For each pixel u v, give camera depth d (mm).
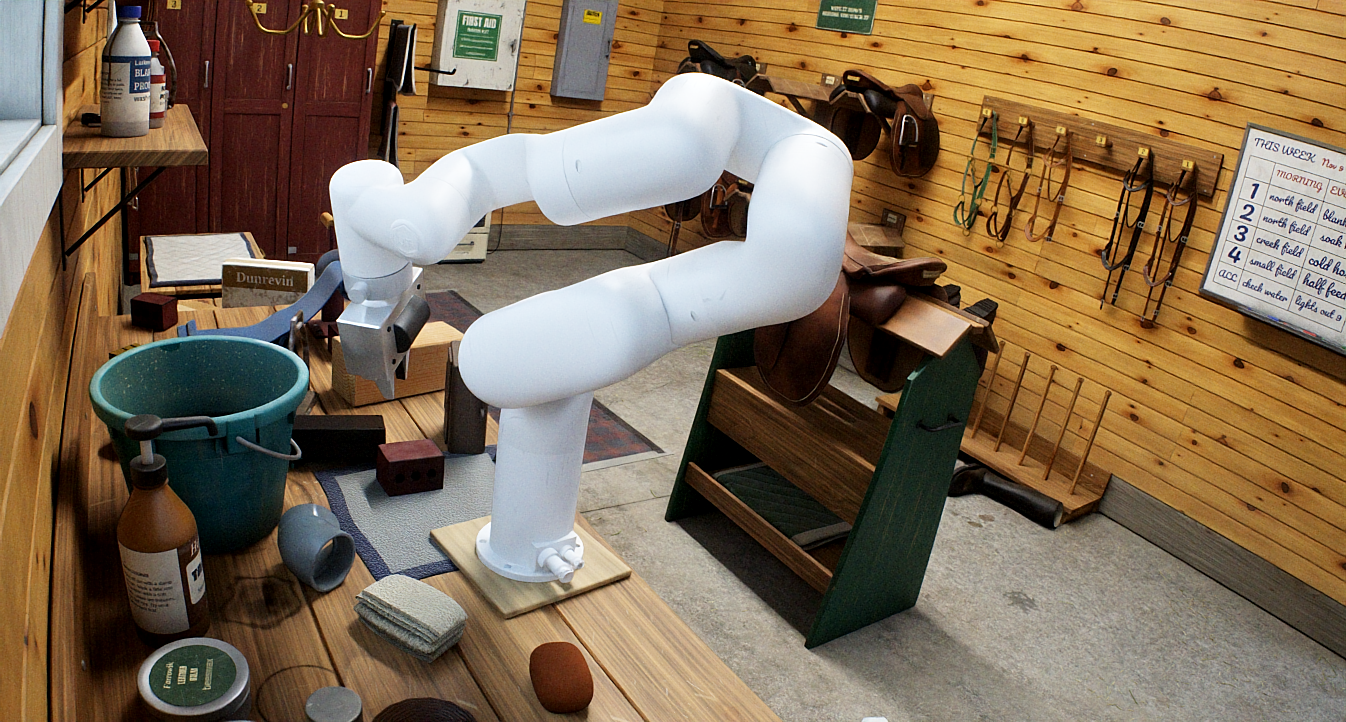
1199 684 2264
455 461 1131
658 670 809
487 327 744
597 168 662
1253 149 2628
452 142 5217
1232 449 2828
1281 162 2544
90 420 1021
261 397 955
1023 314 3598
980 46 3608
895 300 2068
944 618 2477
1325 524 2516
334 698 434
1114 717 2093
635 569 2495
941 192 3909
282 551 808
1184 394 2984
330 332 1388
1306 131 2455
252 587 804
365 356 849
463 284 4880
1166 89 2897
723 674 818
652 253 6016
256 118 4024
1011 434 3678
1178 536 3032
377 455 1037
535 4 5122
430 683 734
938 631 2409
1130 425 3196
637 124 649
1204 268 2866
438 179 760
